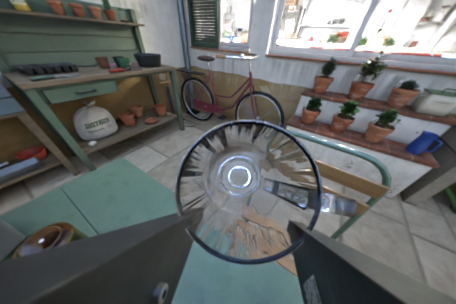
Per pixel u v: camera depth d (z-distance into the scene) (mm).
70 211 386
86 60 1442
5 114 965
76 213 382
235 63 1991
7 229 295
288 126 1541
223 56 1401
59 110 1440
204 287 281
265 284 289
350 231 1121
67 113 1495
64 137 1152
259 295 276
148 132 2108
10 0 978
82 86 1127
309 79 1635
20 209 383
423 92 1192
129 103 1937
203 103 2141
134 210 397
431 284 891
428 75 1188
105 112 1491
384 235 1110
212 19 1868
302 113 1492
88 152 1343
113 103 1790
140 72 1404
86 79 1118
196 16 1957
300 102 1590
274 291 282
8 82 1155
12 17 1055
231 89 2232
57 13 1140
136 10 1624
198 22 1985
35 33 1168
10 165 1248
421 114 1165
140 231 50
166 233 57
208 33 1985
